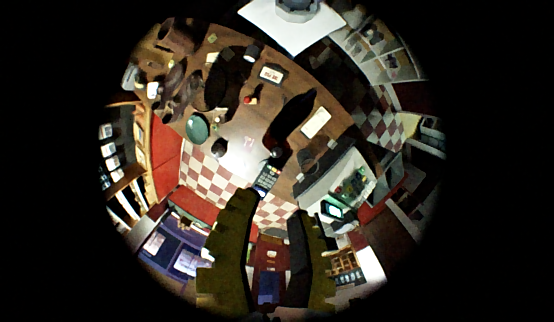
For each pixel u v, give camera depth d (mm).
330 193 342
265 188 407
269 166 400
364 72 830
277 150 243
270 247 2336
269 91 369
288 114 405
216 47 280
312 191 407
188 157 1575
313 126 410
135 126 527
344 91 1076
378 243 606
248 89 367
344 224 346
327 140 444
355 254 1341
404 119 1080
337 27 195
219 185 1803
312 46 861
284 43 254
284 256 2229
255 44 284
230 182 1752
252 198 66
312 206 362
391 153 574
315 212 379
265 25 219
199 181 1803
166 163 1114
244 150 476
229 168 524
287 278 1624
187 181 1839
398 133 1217
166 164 1122
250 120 420
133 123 513
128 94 310
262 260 1870
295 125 423
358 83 998
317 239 54
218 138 456
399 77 477
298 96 373
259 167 506
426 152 746
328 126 417
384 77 692
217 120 323
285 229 2446
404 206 952
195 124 423
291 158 488
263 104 392
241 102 389
